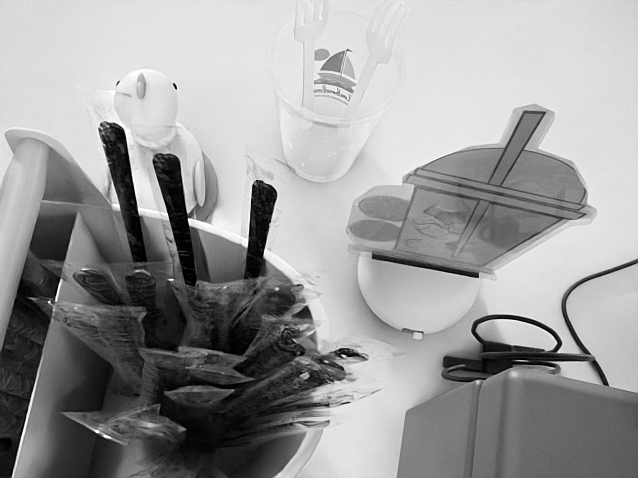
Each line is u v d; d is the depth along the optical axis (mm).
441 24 589
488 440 274
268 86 546
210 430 439
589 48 596
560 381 270
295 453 301
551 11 607
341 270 493
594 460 258
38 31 543
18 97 519
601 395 268
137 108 402
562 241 521
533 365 481
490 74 574
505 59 582
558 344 430
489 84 570
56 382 335
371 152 533
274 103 541
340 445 447
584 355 399
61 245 383
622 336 497
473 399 309
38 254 397
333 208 511
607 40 601
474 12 597
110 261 402
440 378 471
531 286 504
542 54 588
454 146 543
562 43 595
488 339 485
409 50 574
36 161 265
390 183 524
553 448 258
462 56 578
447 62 574
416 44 578
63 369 344
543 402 264
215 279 397
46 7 552
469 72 572
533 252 515
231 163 517
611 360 489
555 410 264
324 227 505
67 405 359
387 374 468
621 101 578
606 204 538
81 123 516
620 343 495
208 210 488
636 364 490
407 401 462
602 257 520
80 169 293
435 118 551
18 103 517
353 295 487
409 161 534
